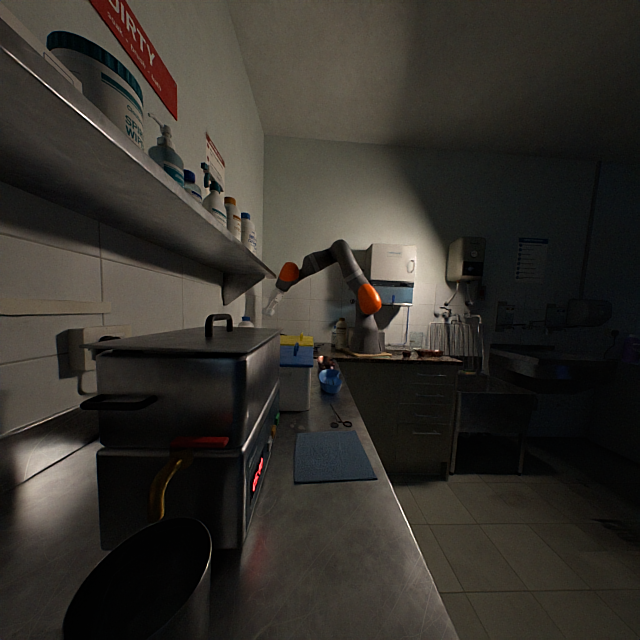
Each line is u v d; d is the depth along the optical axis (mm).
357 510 329
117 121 326
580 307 1985
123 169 281
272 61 1301
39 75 171
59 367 407
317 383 890
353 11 1070
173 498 245
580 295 2083
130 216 434
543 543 1155
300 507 330
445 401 1503
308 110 1612
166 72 656
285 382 626
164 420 238
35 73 169
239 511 251
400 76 1354
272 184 1894
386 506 338
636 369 1851
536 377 1655
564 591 954
